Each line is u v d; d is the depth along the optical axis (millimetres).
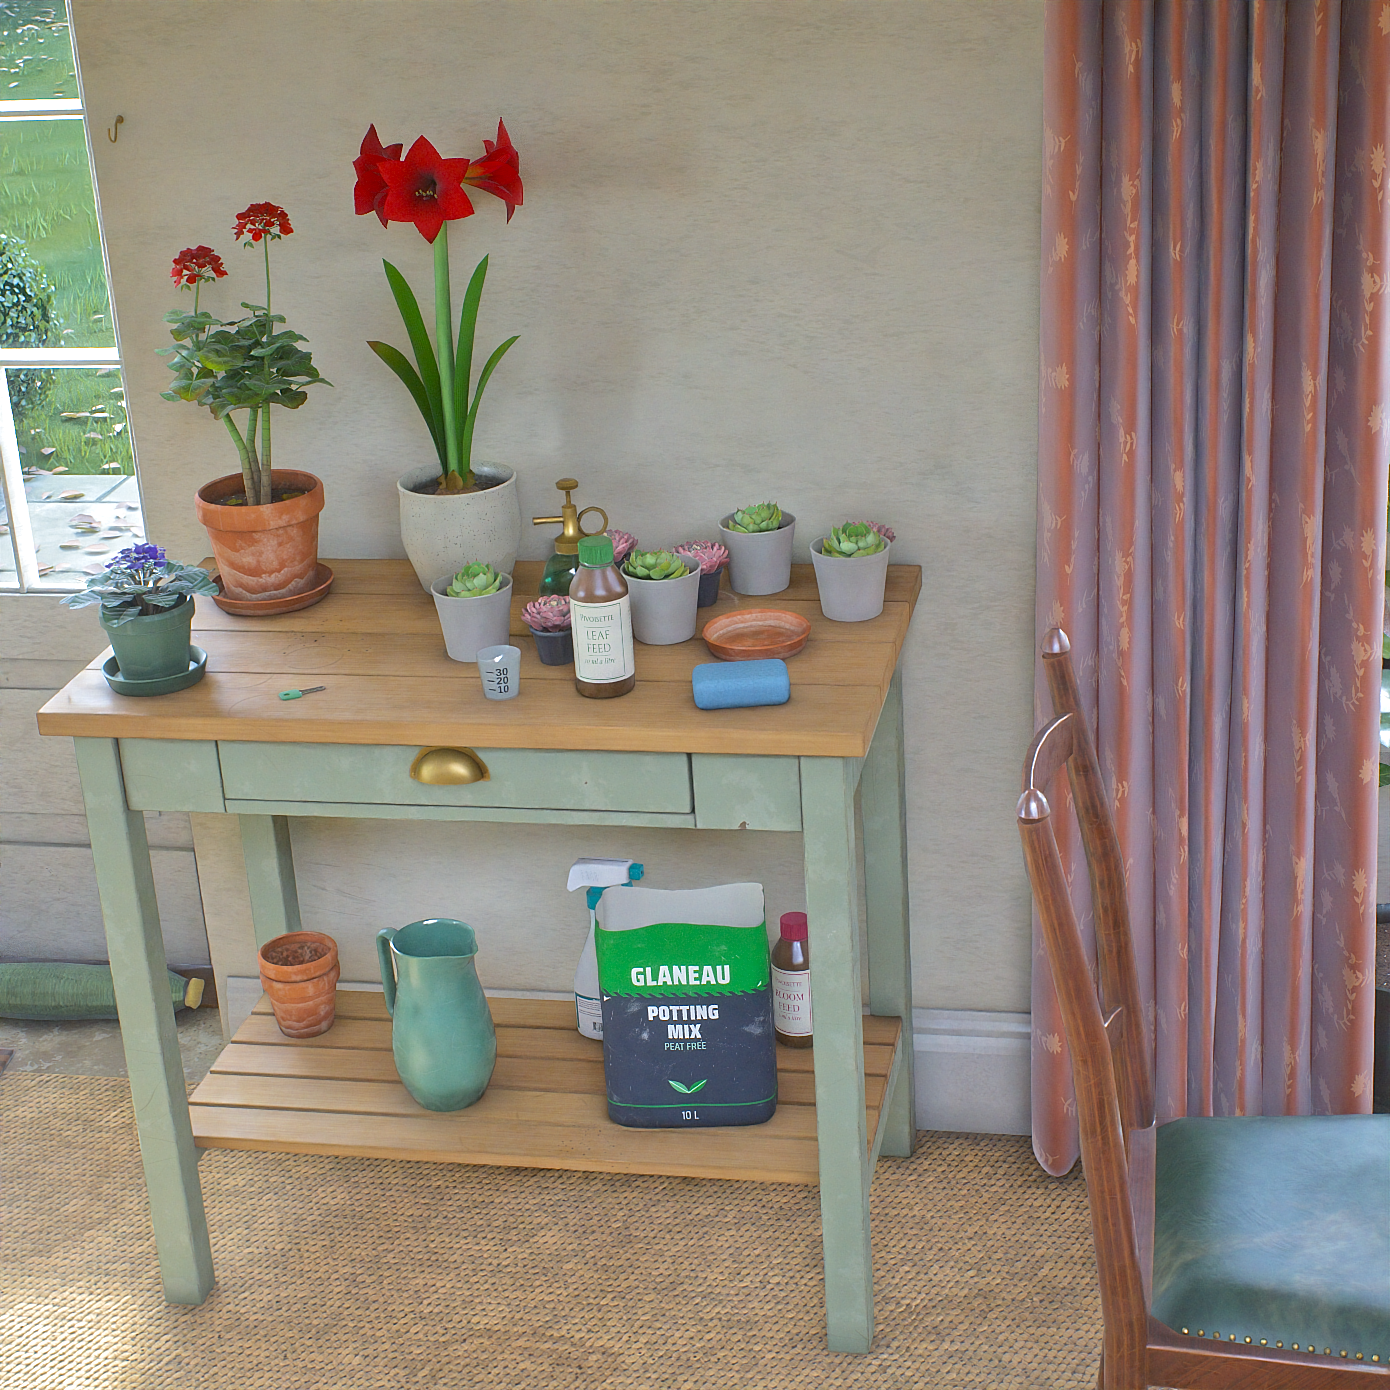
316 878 3393
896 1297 3006
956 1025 3276
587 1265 3102
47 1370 2972
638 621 2841
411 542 2984
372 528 3182
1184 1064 3091
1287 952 3036
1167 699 2954
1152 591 2976
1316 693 2990
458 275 3034
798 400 3012
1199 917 3041
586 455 3090
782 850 3243
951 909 3228
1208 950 3030
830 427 3017
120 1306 3080
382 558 3195
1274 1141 2424
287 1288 3094
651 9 2870
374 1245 3167
